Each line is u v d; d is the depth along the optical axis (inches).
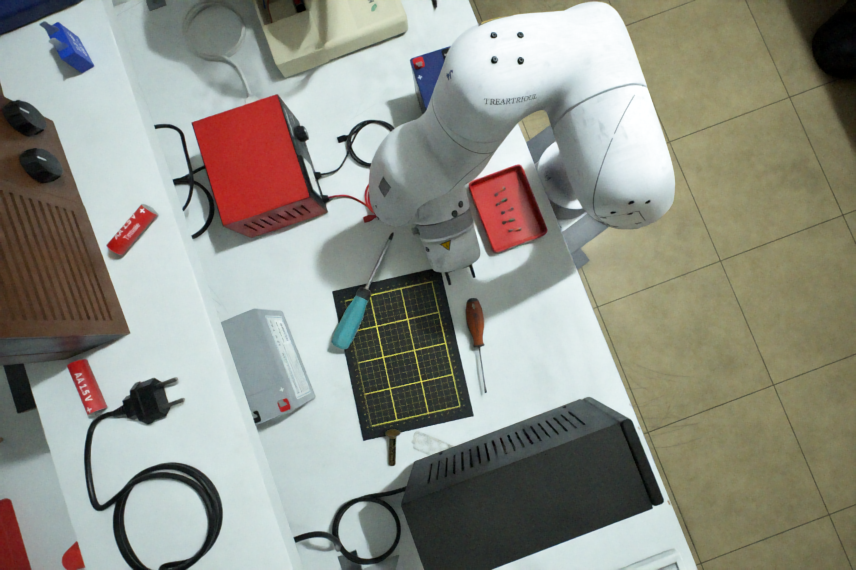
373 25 26.66
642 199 13.86
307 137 25.91
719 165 59.13
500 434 25.07
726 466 56.43
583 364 26.59
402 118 27.84
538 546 19.68
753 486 56.20
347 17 26.71
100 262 15.26
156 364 15.20
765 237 58.36
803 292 57.78
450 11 28.27
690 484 56.36
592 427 20.67
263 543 14.72
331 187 27.62
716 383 57.17
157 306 15.34
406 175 16.87
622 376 57.45
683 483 56.38
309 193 23.99
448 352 26.66
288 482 26.42
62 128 15.84
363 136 27.81
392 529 26.12
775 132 59.31
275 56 26.62
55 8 15.96
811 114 59.39
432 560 19.72
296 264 27.32
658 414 57.03
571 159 14.10
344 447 26.50
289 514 26.29
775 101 59.60
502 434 24.93
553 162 27.96
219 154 24.23
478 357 26.73
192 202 27.71
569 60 12.92
